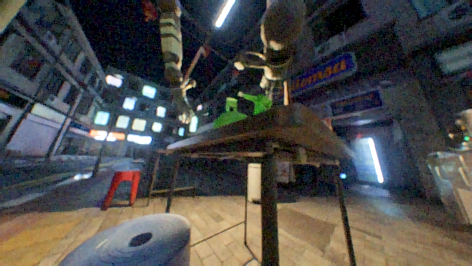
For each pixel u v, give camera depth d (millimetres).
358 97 3279
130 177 1454
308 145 209
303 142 180
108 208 1334
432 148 2340
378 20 3373
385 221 1366
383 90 3024
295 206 1684
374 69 3201
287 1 153
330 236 1029
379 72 3125
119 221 1091
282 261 748
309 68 4493
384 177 3860
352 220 1353
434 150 2328
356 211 1621
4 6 707
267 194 153
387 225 1277
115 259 244
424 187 2361
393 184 3698
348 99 3444
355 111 3270
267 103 353
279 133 130
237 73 4500
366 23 3575
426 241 1032
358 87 3419
